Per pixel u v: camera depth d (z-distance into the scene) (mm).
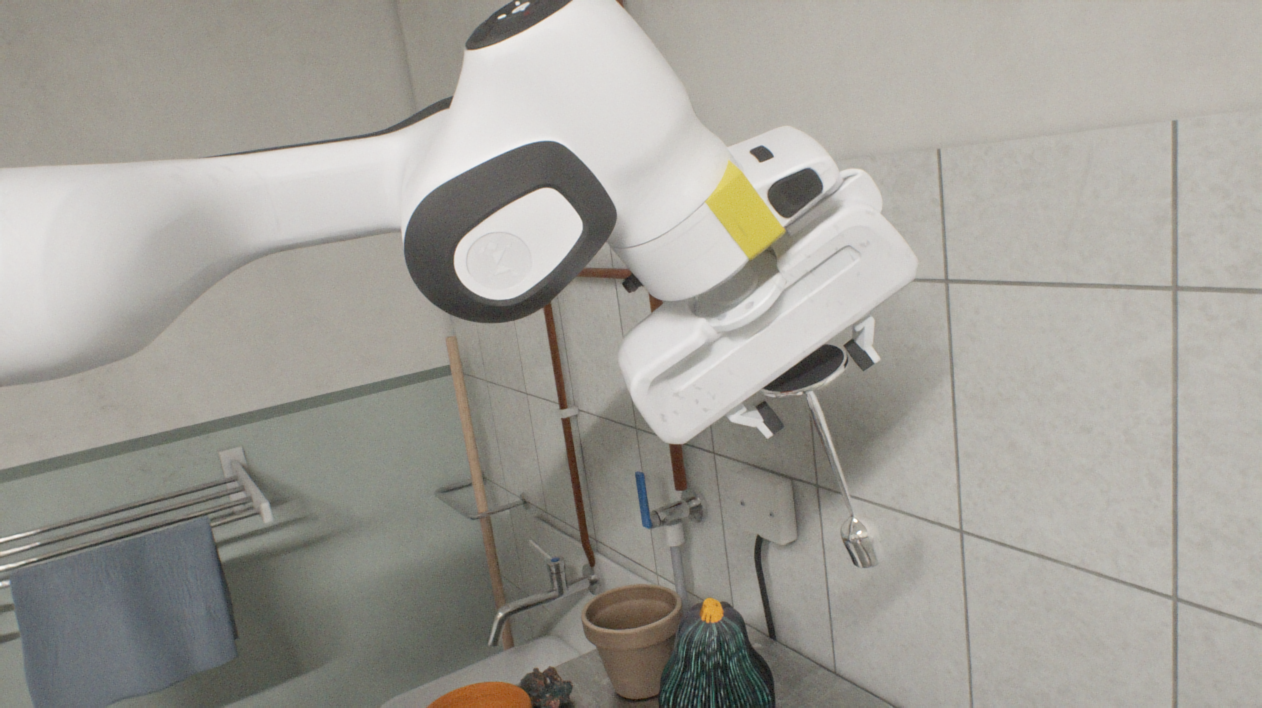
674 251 484
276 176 520
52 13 1530
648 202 468
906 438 892
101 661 1363
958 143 770
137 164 474
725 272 495
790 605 1129
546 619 1902
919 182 805
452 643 2066
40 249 408
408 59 1841
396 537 1965
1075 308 705
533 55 419
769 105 960
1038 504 777
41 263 408
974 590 863
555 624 1829
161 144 1639
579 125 437
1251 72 572
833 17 856
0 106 1508
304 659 1889
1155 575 700
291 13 1728
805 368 605
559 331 1516
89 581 1342
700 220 475
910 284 842
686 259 487
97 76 1575
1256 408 609
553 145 437
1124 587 725
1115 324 680
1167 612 698
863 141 860
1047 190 702
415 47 1792
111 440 1652
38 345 421
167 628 1407
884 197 844
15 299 407
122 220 438
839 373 585
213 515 1761
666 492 1332
